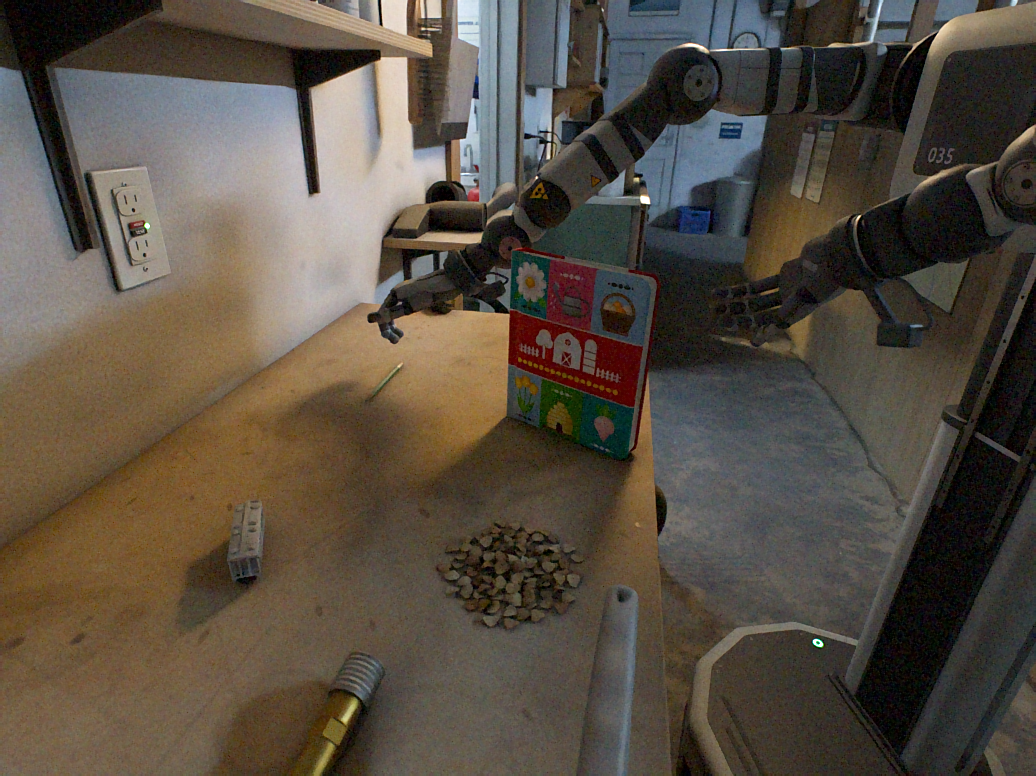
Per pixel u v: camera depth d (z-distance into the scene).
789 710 1.059
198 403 0.705
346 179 1.022
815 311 3.147
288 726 0.349
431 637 0.409
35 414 0.504
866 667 1.031
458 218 1.258
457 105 1.386
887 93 0.731
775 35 6.080
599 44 3.286
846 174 2.895
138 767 0.326
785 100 0.716
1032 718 1.312
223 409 0.715
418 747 0.338
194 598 0.438
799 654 1.170
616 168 0.720
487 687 0.375
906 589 0.937
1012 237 0.561
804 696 1.085
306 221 0.906
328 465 0.606
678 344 3.428
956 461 0.832
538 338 0.634
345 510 0.538
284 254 0.856
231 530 0.468
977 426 0.803
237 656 0.393
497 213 1.520
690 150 6.685
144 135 0.589
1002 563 0.775
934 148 0.640
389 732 0.346
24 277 0.484
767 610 1.587
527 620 0.425
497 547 0.484
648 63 6.413
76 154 0.504
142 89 0.581
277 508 0.539
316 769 0.307
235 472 0.591
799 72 0.705
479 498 0.558
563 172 0.711
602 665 0.307
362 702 0.345
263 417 0.698
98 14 0.443
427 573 0.466
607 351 0.584
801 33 4.211
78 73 0.513
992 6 2.014
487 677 0.381
